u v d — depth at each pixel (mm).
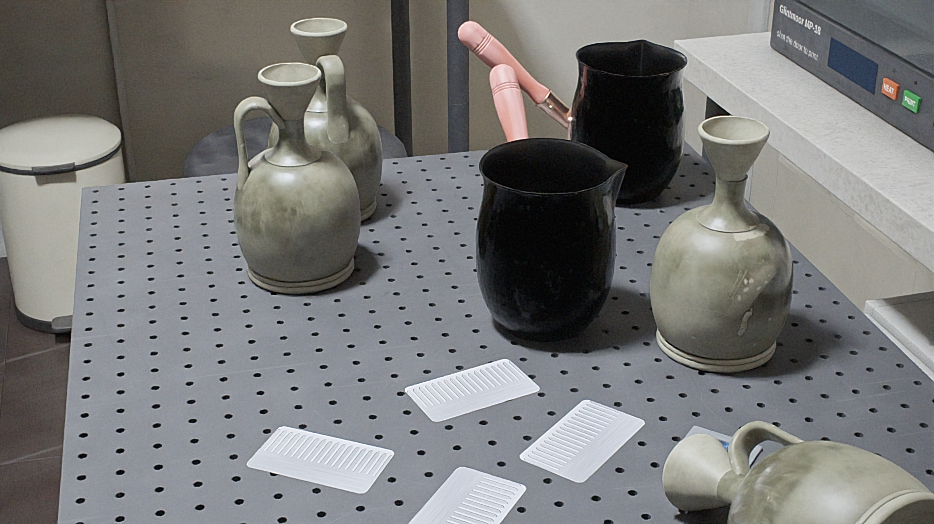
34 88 2705
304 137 1069
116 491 848
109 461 877
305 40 1142
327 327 1037
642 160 1203
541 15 2930
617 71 1271
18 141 2417
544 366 983
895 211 1201
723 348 958
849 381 963
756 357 974
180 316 1054
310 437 901
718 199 951
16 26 2641
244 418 923
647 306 1066
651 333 1027
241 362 990
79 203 2431
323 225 1056
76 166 2398
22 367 2427
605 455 881
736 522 713
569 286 972
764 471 713
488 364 986
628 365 990
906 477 685
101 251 1160
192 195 1268
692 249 944
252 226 1060
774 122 1409
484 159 998
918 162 1285
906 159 1292
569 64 3001
